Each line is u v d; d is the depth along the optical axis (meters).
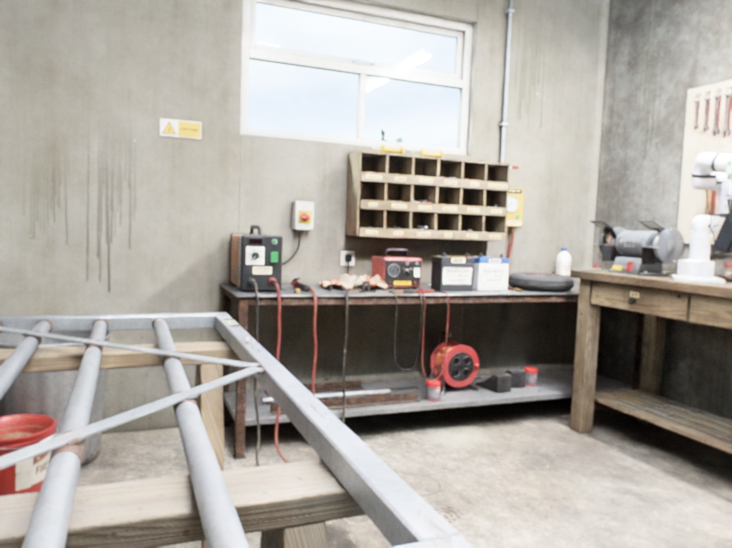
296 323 3.334
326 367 3.422
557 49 3.828
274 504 0.835
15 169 2.770
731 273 2.988
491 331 3.820
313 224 3.323
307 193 3.296
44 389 2.450
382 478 0.799
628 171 3.784
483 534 2.150
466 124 3.679
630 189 3.768
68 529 0.739
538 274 3.670
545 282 3.370
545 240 3.917
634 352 3.728
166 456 2.751
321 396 3.104
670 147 3.493
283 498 0.842
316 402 1.133
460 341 3.741
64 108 2.824
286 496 0.846
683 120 3.413
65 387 2.488
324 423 1.014
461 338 3.741
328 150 3.320
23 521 0.750
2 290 2.791
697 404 3.315
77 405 1.086
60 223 2.858
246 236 2.801
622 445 3.129
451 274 3.224
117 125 2.914
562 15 3.821
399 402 3.110
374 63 3.416
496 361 3.853
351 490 0.846
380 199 3.318
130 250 2.983
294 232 3.287
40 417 2.439
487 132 3.688
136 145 2.953
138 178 2.969
